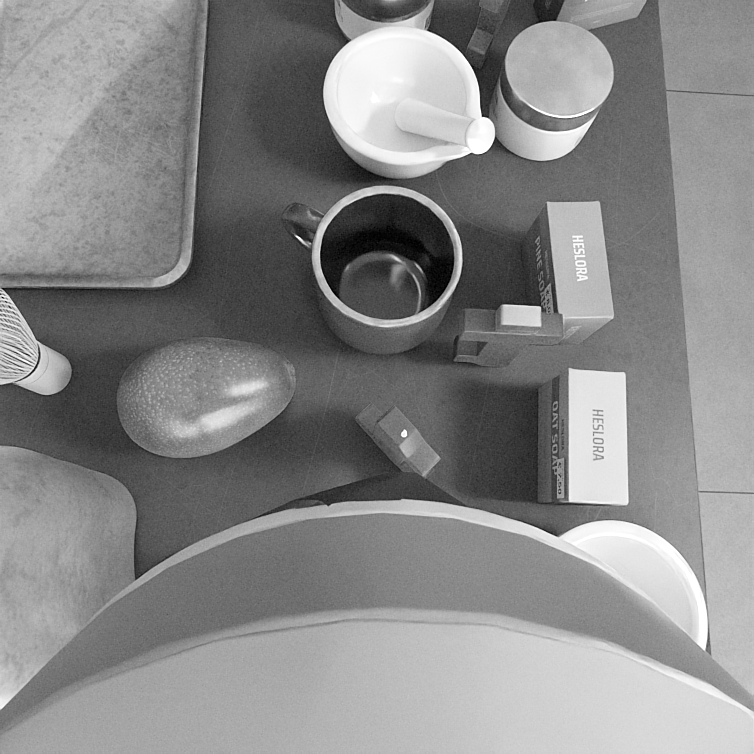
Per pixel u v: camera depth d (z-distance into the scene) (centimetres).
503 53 46.0
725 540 118.8
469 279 42.0
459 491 38.9
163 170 42.2
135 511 37.1
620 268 42.7
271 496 38.3
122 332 40.0
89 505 30.6
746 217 134.0
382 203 36.2
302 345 40.4
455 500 6.1
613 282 42.5
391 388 40.1
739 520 119.7
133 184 41.8
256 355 34.9
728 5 145.9
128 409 33.2
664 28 143.6
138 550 37.2
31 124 42.4
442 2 46.7
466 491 38.9
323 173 43.2
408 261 41.2
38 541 25.7
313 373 40.1
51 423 38.5
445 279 37.7
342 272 40.8
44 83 43.1
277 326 40.6
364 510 5.4
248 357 34.5
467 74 39.4
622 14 46.3
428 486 6.3
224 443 34.8
